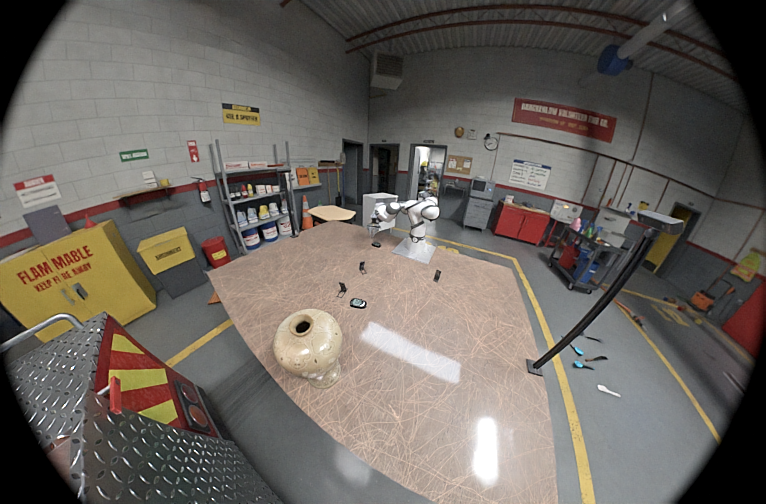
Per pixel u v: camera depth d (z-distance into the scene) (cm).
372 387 41.6
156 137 98.3
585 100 181.7
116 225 82.5
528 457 19.6
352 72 328.1
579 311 138.9
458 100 323.1
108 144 59.0
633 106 124.5
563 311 143.4
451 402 36.8
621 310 123.9
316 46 221.1
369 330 61.2
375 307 72.5
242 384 79.8
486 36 205.9
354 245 127.6
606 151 195.8
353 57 309.1
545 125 251.3
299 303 70.8
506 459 20.8
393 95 388.3
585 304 147.4
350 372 45.5
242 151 198.2
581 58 146.3
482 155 353.3
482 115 313.2
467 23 165.2
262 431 58.6
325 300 74.3
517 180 333.0
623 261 209.3
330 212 211.9
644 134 130.3
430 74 321.5
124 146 73.0
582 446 36.8
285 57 187.8
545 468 16.0
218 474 17.0
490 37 204.6
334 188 417.8
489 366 45.7
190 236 162.8
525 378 39.4
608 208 230.1
